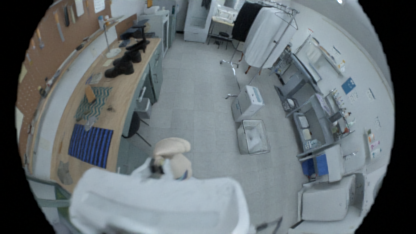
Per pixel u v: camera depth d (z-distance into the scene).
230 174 1.304
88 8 0.267
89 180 0.070
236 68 2.481
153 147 1.270
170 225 0.058
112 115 0.547
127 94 0.640
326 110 1.201
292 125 2.009
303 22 1.508
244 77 2.368
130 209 0.062
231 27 2.801
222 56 2.630
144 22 1.153
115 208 0.057
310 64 1.641
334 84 1.158
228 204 0.077
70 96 0.451
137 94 0.759
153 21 1.330
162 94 1.678
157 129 1.395
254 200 1.160
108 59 0.769
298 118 1.757
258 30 0.931
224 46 2.997
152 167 0.133
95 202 0.051
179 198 0.083
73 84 0.476
